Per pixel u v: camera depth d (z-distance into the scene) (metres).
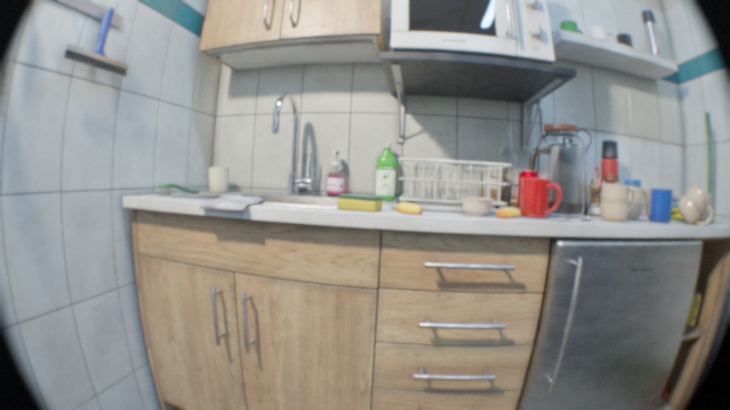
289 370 0.821
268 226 0.809
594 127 1.133
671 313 0.613
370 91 1.266
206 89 1.272
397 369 0.777
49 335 0.527
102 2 0.630
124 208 0.867
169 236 0.860
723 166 0.764
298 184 1.233
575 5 1.109
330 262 0.789
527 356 0.726
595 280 0.656
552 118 1.163
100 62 0.660
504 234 0.689
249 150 1.351
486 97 1.162
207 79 1.268
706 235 0.585
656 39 0.925
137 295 0.914
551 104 1.160
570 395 0.670
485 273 0.736
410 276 0.763
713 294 0.639
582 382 0.664
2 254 0.412
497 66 0.824
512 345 0.737
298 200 1.198
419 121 1.244
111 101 0.768
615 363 0.647
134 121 0.883
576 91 1.138
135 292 0.905
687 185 1.027
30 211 0.508
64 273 0.614
